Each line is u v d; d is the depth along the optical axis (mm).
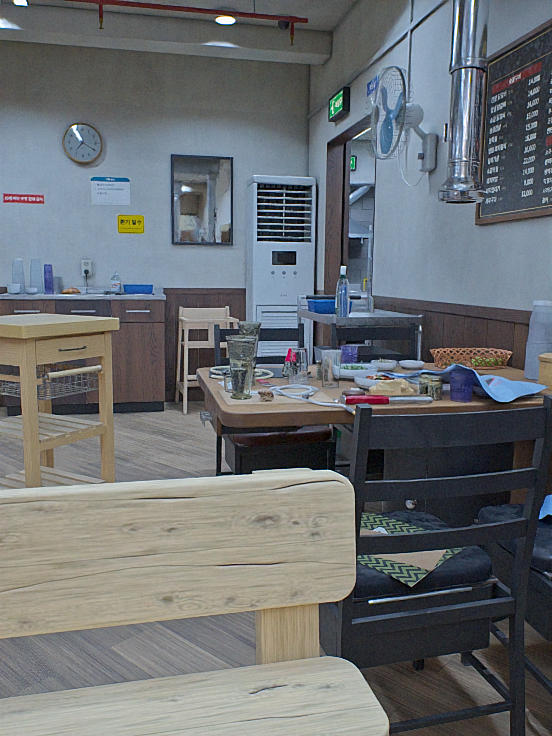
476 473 2018
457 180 2039
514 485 1265
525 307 2444
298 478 1026
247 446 2517
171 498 983
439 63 3084
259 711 943
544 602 1478
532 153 2363
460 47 1991
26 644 1898
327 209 4939
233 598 1003
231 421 1645
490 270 2679
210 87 5169
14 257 5053
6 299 4859
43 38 4441
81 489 955
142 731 899
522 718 1372
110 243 5185
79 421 2823
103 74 4993
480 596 1416
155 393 4993
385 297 3796
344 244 4998
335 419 1691
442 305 3095
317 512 1034
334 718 930
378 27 3829
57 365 2881
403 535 1226
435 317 3183
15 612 930
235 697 974
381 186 3833
